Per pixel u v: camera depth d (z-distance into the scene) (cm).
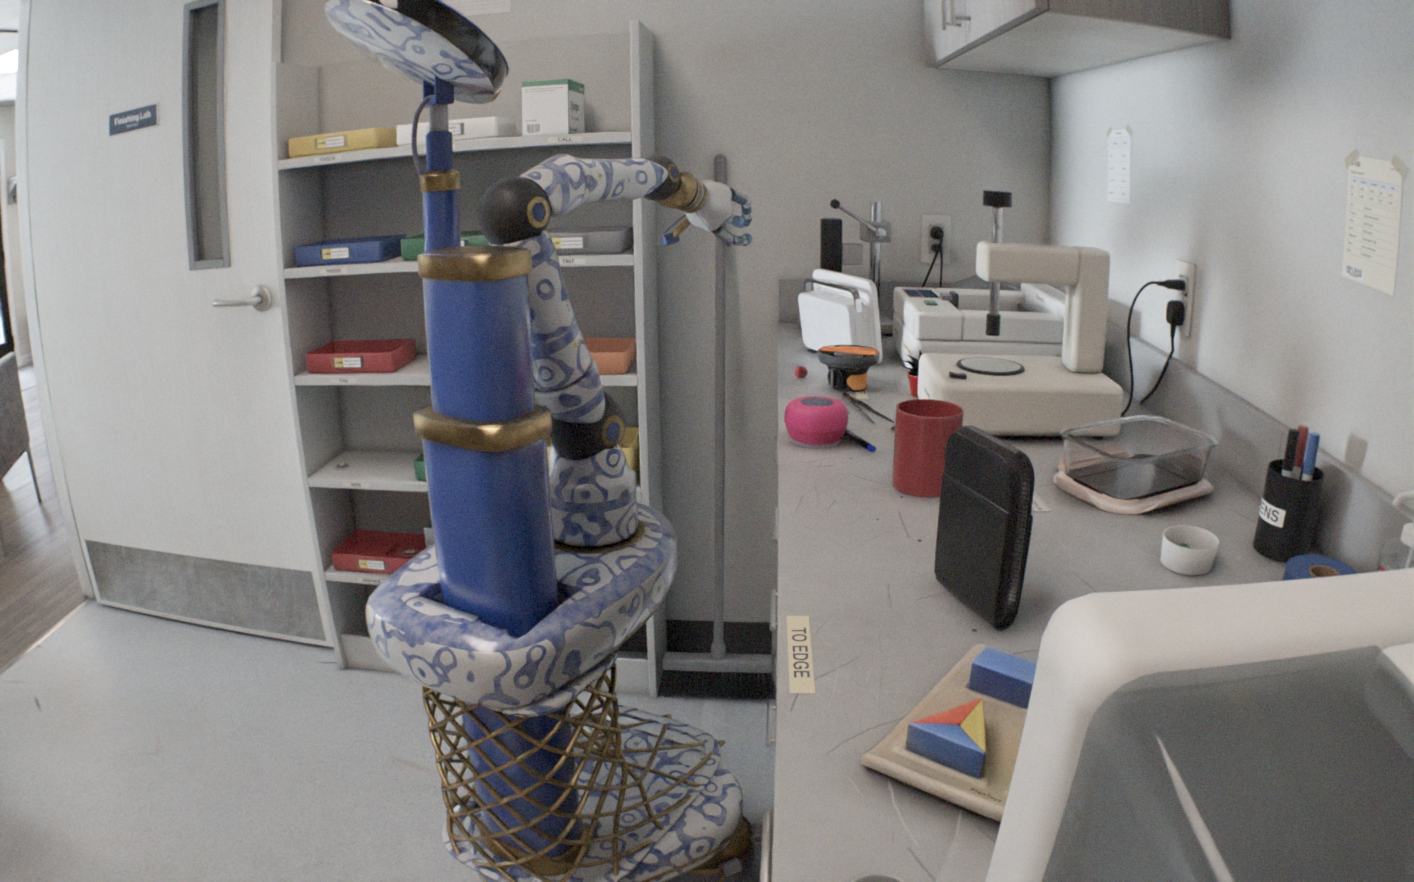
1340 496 77.5
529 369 107.4
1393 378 69.9
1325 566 72.5
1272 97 90.7
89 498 232.2
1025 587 79.6
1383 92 66.0
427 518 232.5
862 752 57.6
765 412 216.9
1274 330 96.4
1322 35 75.9
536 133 180.6
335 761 184.8
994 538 70.7
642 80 178.7
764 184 201.5
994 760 53.8
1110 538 88.9
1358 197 74.2
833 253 189.5
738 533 226.5
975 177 196.4
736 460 221.0
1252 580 76.5
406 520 233.3
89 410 222.8
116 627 233.0
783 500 102.6
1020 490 68.1
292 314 198.3
